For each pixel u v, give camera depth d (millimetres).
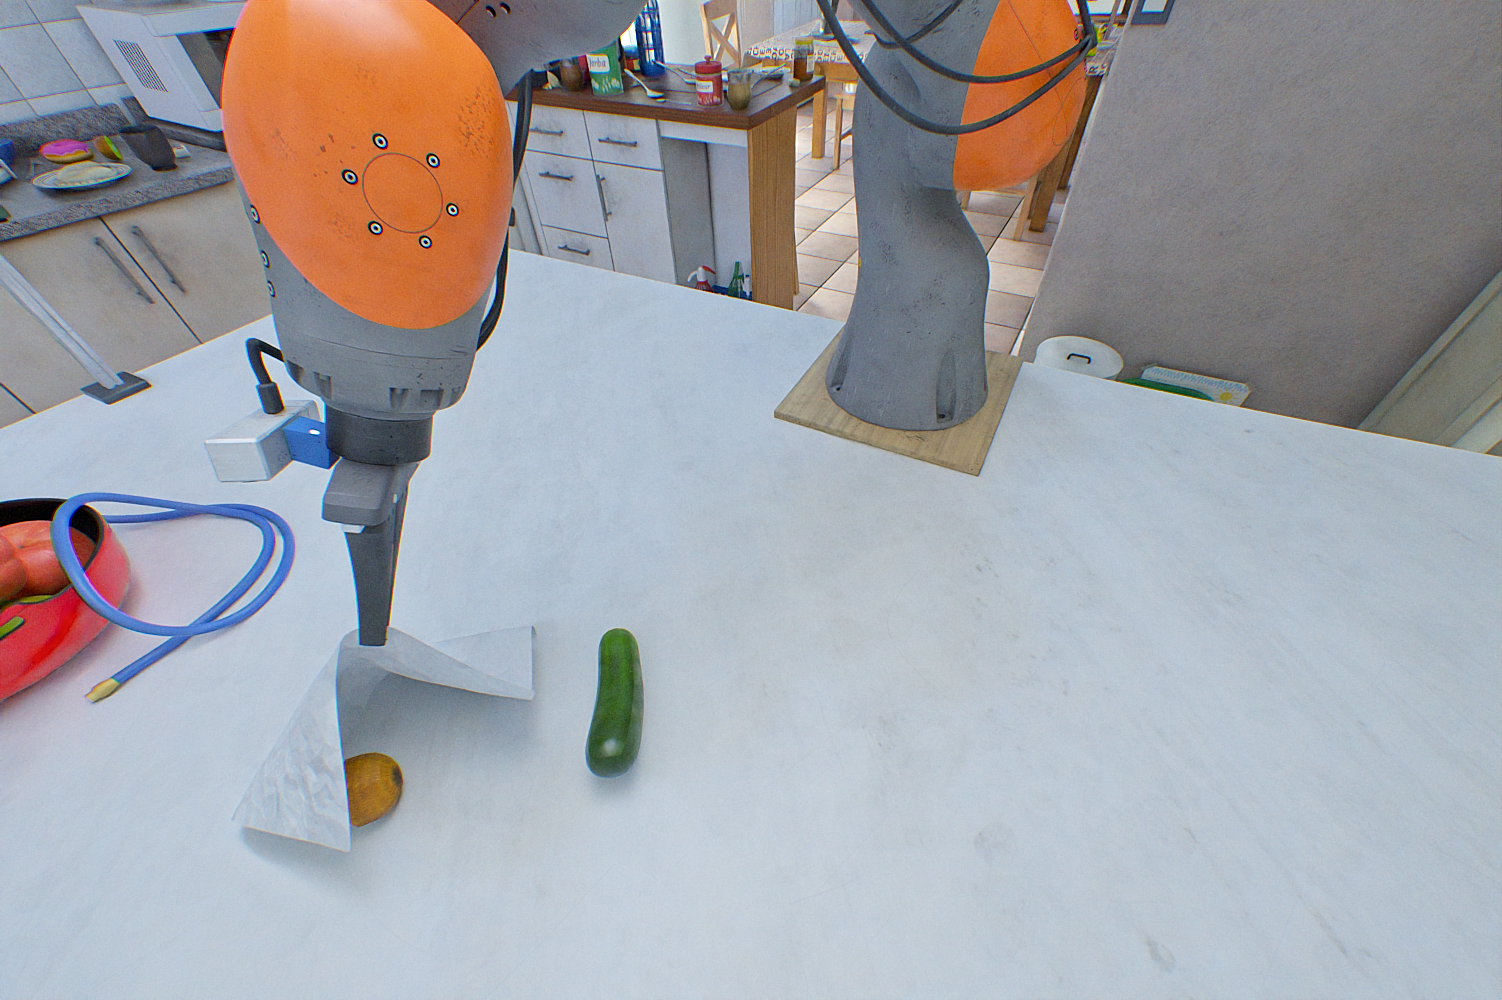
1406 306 1662
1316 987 427
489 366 1016
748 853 490
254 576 701
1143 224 1803
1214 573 672
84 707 602
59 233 1553
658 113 2101
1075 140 3816
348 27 269
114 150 1784
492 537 743
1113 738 547
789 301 2706
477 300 361
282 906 477
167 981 449
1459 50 1369
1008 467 803
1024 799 513
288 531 747
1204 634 619
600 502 780
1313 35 1445
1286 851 483
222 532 762
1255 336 1851
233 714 590
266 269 323
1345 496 747
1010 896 464
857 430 845
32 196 1586
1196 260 1799
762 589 676
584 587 685
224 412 943
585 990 433
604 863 488
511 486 807
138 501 726
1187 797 511
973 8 505
